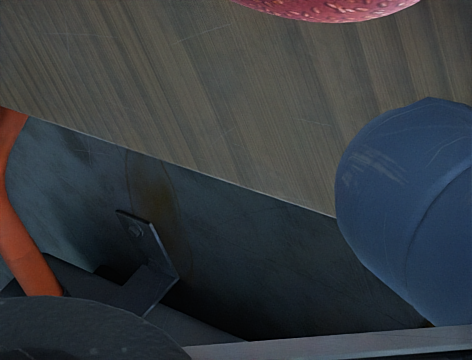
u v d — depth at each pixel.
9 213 0.538
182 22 0.314
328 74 0.289
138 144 0.379
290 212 0.480
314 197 0.334
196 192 0.520
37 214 0.660
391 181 0.108
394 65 0.271
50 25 0.361
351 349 0.066
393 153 0.109
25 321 0.066
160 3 0.314
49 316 0.066
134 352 0.064
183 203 0.535
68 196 0.614
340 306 0.509
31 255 0.553
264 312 0.562
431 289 0.105
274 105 0.314
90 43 0.353
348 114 0.295
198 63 0.323
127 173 0.550
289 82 0.302
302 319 0.542
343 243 0.470
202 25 0.309
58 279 0.624
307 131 0.312
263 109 0.318
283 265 0.516
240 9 0.293
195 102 0.338
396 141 0.110
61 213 0.637
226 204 0.510
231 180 0.357
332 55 0.283
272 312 0.557
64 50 0.366
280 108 0.313
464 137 0.108
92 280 0.615
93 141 0.549
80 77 0.372
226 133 0.340
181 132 0.356
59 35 0.362
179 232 0.559
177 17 0.313
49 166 0.602
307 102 0.303
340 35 0.275
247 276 0.546
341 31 0.274
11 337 0.064
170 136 0.362
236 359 0.065
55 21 0.357
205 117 0.341
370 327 0.505
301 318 0.541
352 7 0.228
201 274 0.577
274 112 0.316
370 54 0.273
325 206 0.333
